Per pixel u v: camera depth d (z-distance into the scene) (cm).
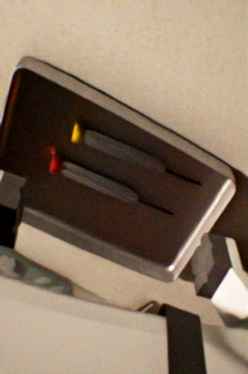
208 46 19.7
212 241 13.6
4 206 11.2
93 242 26.9
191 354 8.2
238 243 28.4
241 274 12.7
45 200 25.3
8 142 22.7
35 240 28.0
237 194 25.6
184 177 23.6
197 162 23.6
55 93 20.9
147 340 8.5
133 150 22.3
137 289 31.3
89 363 7.5
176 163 23.6
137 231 26.9
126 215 26.1
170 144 21.2
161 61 20.2
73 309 8.4
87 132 21.6
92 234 27.0
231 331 9.6
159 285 31.0
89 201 25.3
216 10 18.5
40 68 19.1
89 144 21.7
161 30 19.2
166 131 22.0
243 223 27.2
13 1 18.1
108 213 25.9
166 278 28.3
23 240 28.1
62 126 22.1
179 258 28.1
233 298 12.8
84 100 21.2
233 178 22.8
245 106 21.7
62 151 23.1
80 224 26.5
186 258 27.0
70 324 8.1
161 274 28.4
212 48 19.7
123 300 32.2
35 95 20.9
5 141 22.6
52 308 8.2
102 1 18.3
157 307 32.8
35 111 21.5
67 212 25.9
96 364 7.6
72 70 20.5
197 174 24.1
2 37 19.2
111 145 21.9
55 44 19.6
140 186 24.6
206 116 22.2
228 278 13.0
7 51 19.7
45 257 29.1
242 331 9.7
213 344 9.0
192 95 21.4
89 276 30.3
